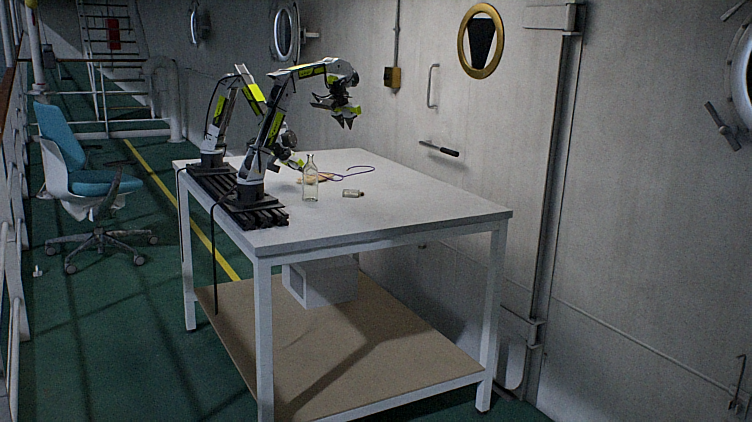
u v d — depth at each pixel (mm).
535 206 2420
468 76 2699
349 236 1978
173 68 7831
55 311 3332
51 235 4485
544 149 2340
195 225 4810
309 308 2942
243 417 2492
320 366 2453
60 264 3966
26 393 2600
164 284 3720
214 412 2517
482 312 2808
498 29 2478
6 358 2860
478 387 2543
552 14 2210
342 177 2708
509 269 2604
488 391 2530
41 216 4902
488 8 2517
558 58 2225
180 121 8076
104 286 3663
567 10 2139
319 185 2559
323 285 2944
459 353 2588
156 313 3349
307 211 2196
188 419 2467
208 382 2725
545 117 2316
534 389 2616
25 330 3003
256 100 2360
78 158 3688
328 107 2199
